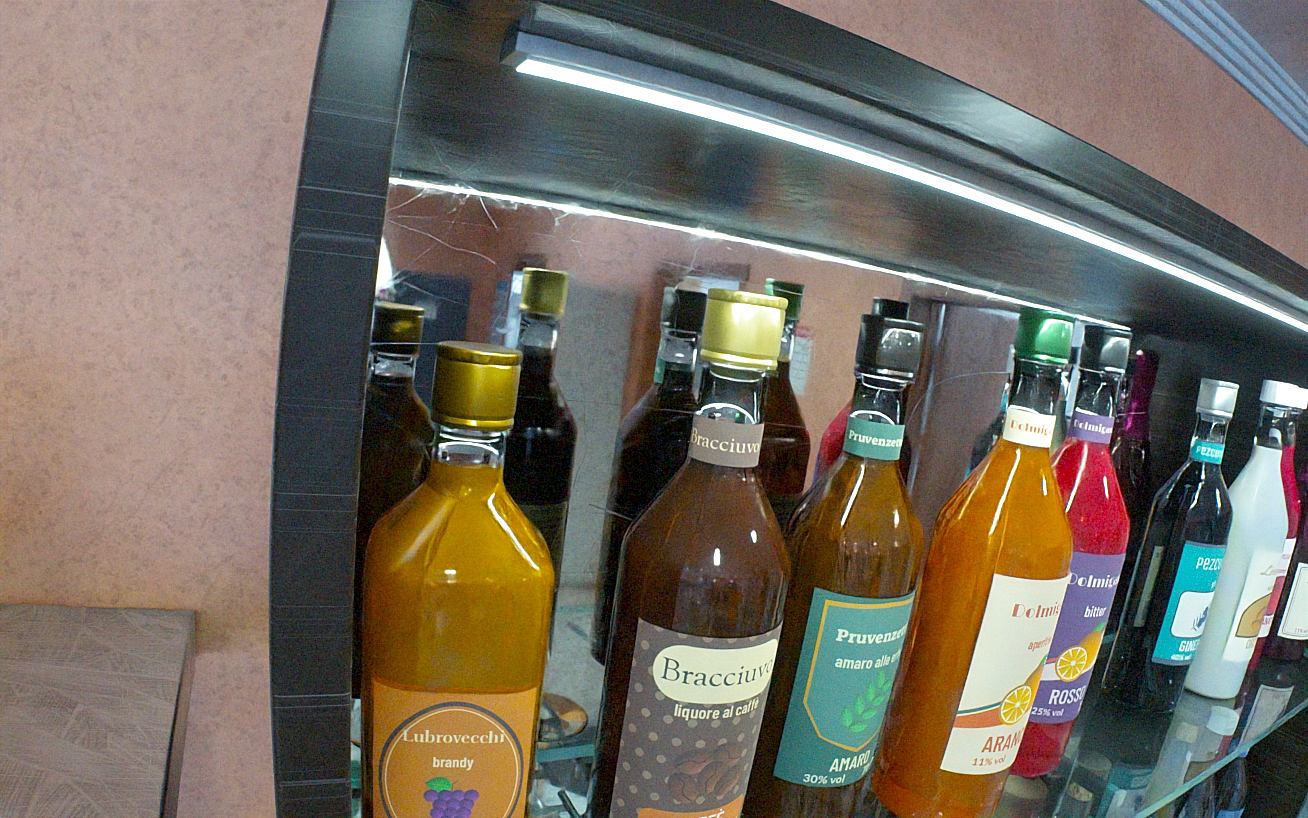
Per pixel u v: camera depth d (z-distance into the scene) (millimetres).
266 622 386
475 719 278
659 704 307
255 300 358
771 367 315
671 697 306
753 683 314
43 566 326
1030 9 565
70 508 330
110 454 336
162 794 227
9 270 299
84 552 336
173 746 258
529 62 199
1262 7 625
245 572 377
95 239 316
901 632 384
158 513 351
